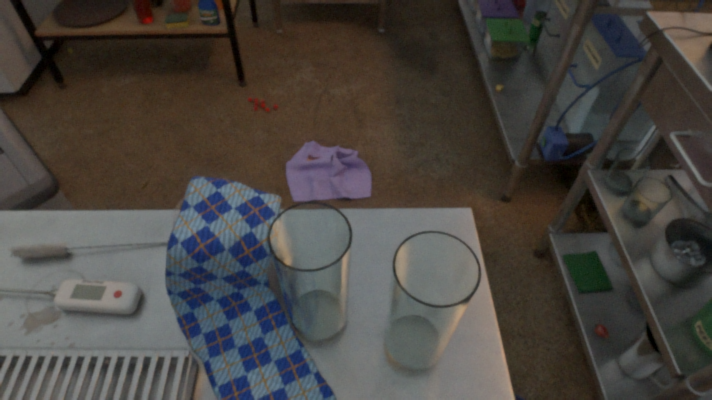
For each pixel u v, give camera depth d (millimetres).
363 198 1735
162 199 1718
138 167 1820
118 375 424
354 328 463
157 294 484
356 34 2463
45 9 2204
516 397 1071
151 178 1784
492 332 462
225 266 410
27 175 898
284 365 434
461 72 2257
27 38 2076
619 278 1346
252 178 1791
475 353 448
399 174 1816
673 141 816
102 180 1774
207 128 1971
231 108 2058
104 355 414
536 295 1485
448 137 1956
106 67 2250
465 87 2181
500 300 1472
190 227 402
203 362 436
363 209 561
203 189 431
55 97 2097
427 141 1939
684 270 947
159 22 1960
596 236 1442
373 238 534
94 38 1940
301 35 2450
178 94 2118
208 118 2013
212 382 422
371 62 2299
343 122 2007
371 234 538
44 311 468
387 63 2295
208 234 399
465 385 429
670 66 865
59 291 466
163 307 474
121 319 465
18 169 889
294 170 1809
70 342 448
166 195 1730
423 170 1831
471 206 1718
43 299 477
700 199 1155
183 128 1970
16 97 2096
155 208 1690
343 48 2375
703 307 904
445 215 557
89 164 1828
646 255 1044
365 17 2579
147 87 2149
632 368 1131
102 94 2113
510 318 1432
